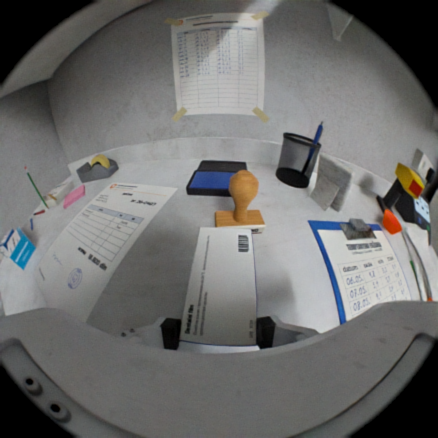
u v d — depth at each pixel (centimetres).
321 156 18.2
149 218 20.8
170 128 32.3
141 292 13.0
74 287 12.3
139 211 22.1
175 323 7.5
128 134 34.0
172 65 19.0
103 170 31.7
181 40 13.3
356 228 15.7
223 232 13.2
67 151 38.2
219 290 9.5
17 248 10.5
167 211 21.8
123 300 12.2
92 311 10.7
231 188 14.0
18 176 17.3
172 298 12.8
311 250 15.7
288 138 20.9
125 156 38.1
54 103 19.1
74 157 40.7
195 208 22.0
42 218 23.8
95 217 21.8
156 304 12.2
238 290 9.5
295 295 12.2
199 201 23.1
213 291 9.5
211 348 9.4
